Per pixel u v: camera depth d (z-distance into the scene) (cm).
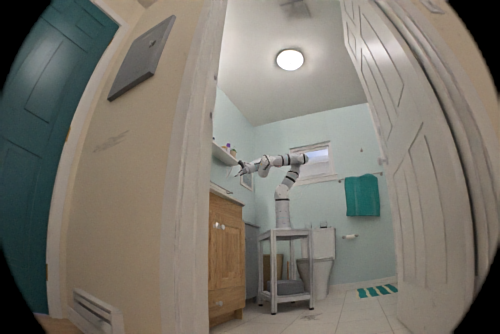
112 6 126.0
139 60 103.6
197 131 74.0
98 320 54.2
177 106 74.7
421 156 68.0
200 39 86.1
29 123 74.9
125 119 92.3
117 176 80.5
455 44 40.2
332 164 301.0
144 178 72.3
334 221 271.2
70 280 78.5
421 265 67.7
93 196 85.5
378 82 105.0
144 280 58.9
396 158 100.0
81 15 100.4
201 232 65.2
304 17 178.9
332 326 107.2
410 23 51.1
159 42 100.6
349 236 248.2
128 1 142.0
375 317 105.0
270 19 187.9
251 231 217.8
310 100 305.5
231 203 159.8
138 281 59.8
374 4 72.9
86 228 81.5
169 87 84.4
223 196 148.3
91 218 81.4
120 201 74.7
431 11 46.0
